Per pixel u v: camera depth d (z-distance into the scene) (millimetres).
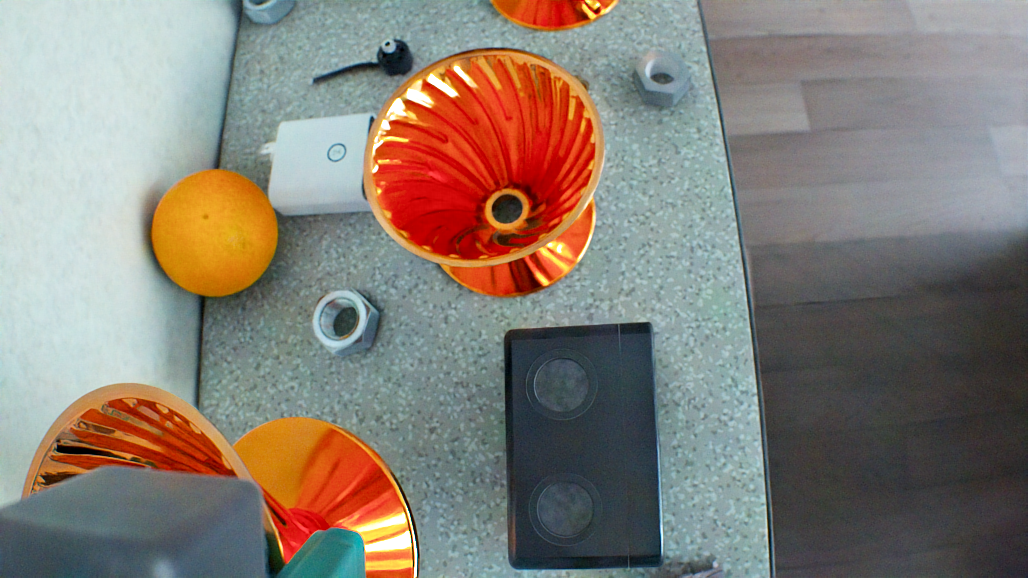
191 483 95
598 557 246
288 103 442
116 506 80
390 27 443
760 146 1315
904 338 1175
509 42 424
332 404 383
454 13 437
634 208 382
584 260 380
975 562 1048
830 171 1278
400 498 229
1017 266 1164
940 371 1147
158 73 377
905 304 1190
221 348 404
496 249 313
